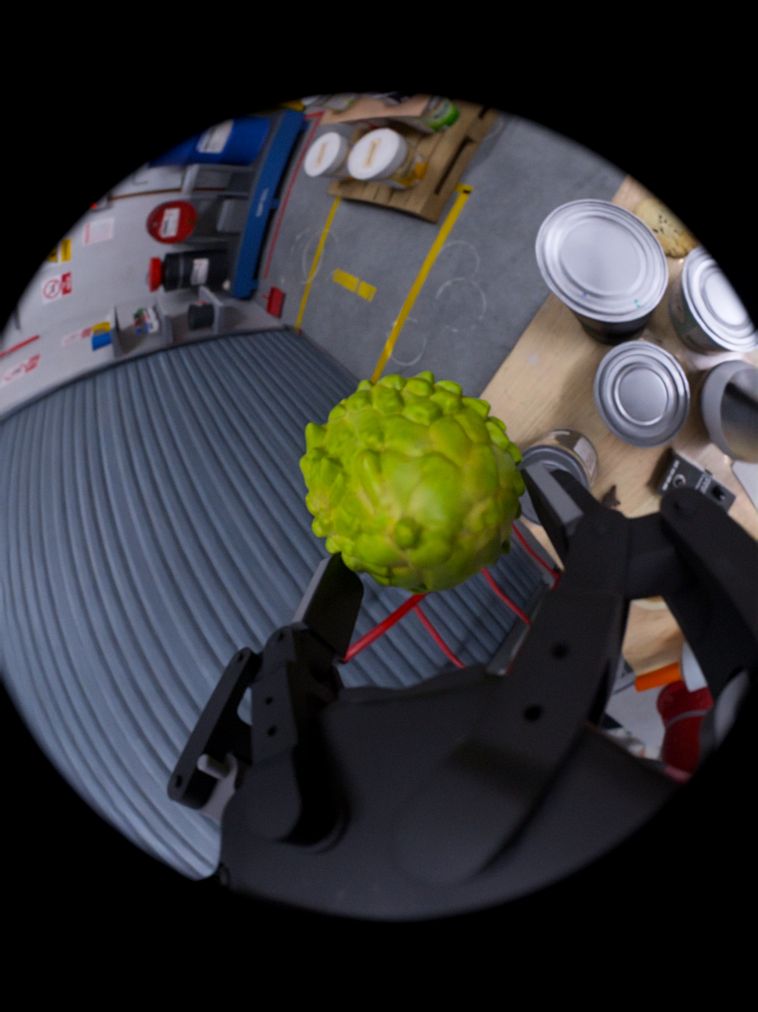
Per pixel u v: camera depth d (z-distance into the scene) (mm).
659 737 363
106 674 536
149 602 731
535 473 79
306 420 1428
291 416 1415
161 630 704
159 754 483
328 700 64
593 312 138
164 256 1482
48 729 301
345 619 103
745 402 86
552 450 281
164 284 1708
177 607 760
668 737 256
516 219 736
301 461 112
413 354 1434
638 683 312
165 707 578
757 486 148
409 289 1259
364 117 470
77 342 1205
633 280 104
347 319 1629
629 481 307
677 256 123
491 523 75
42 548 602
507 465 86
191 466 1057
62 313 1178
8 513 548
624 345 178
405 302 1313
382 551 86
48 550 613
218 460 1118
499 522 79
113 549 755
